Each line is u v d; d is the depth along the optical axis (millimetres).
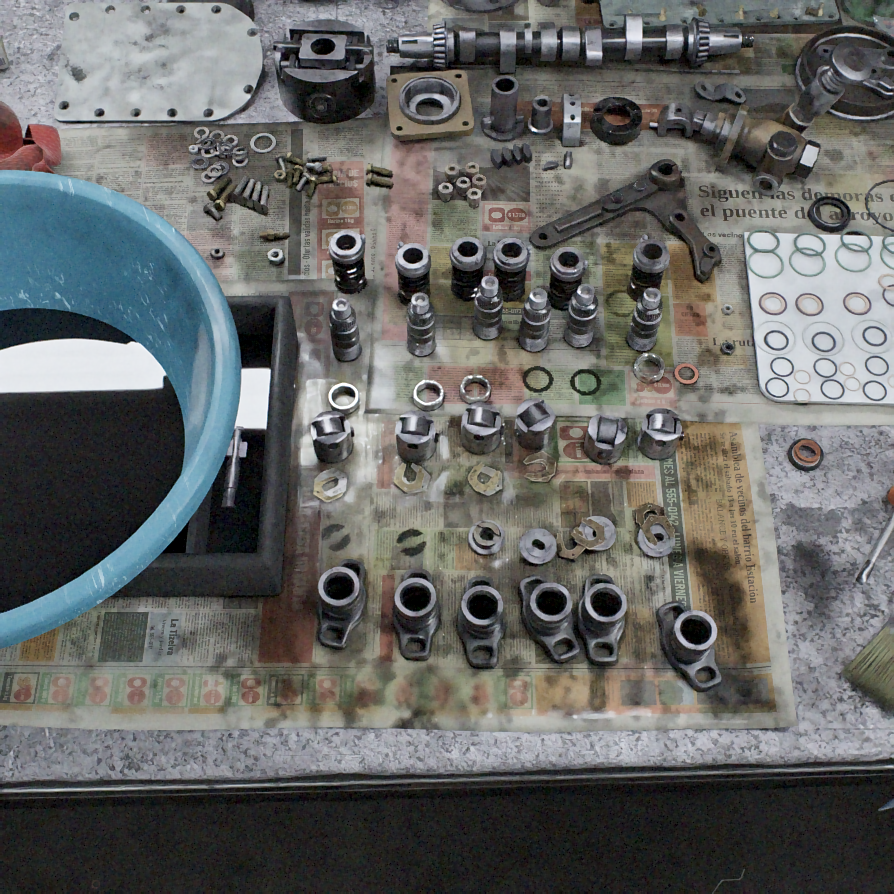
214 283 836
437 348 1029
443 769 862
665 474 970
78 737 869
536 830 1712
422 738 869
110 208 871
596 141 1144
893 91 1150
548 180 1120
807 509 957
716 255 1065
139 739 868
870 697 882
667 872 1683
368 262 1075
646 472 971
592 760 863
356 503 957
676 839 1705
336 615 896
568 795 1736
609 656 887
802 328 1034
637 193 1099
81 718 874
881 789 1738
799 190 1114
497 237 1088
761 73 1187
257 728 871
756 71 1190
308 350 1029
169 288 874
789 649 900
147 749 865
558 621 873
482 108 1164
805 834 1708
